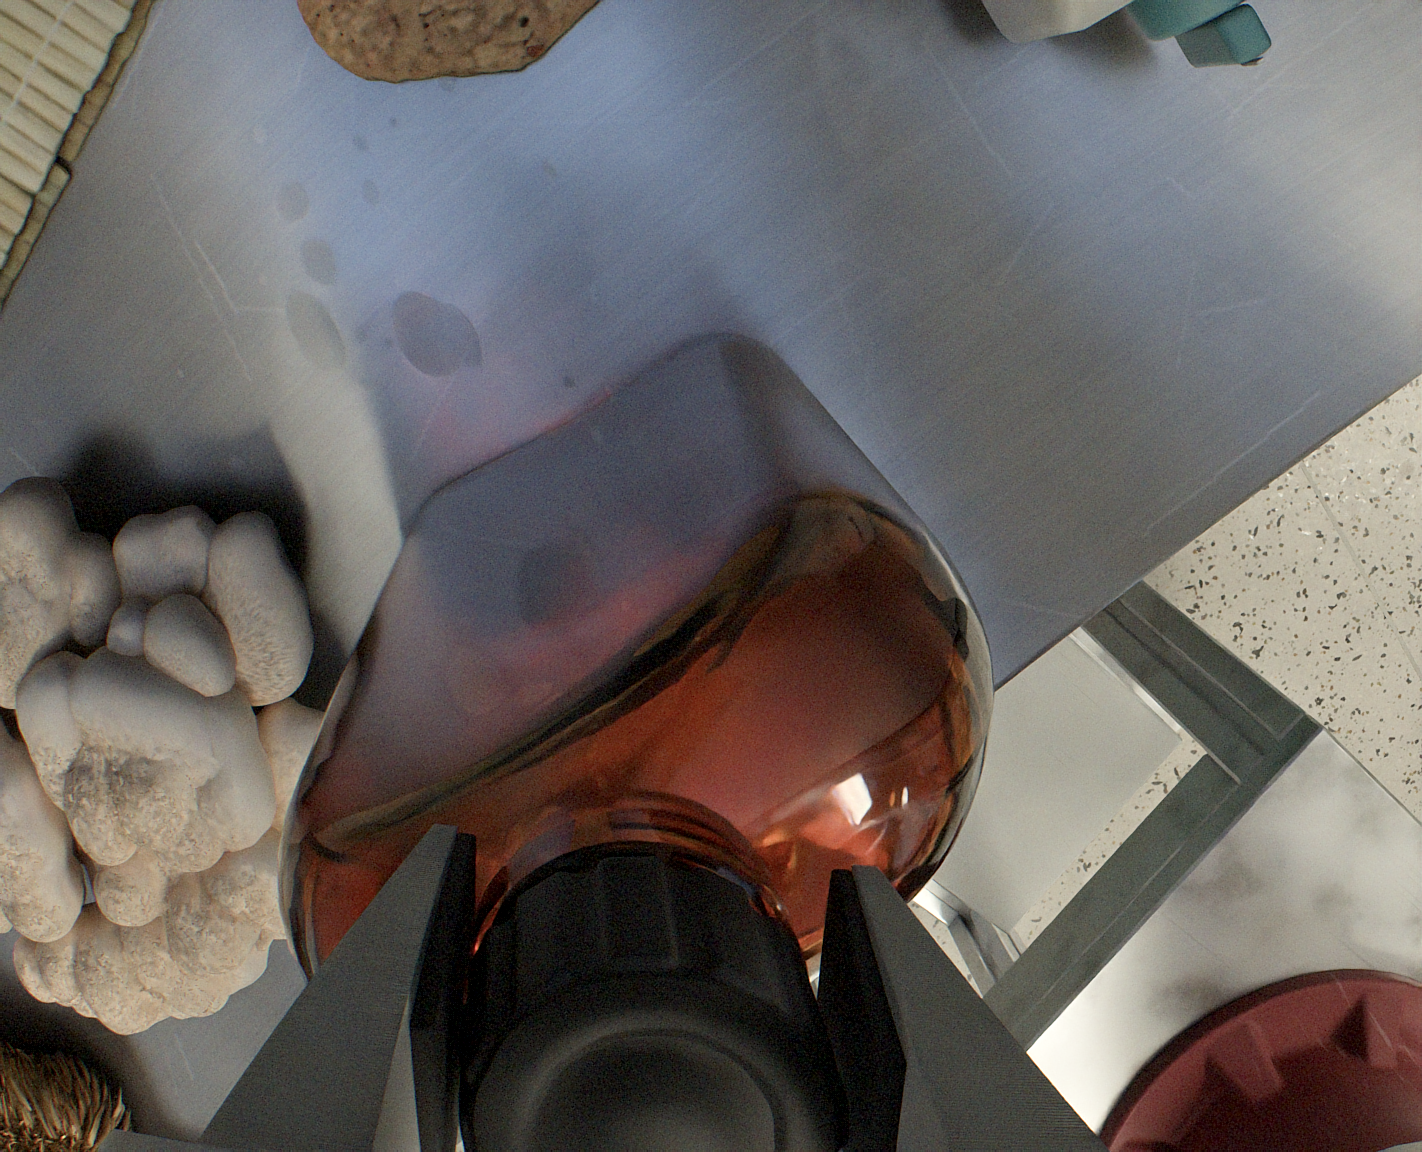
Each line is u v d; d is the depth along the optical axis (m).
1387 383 0.346
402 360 0.238
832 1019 0.122
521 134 0.233
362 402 0.236
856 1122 0.109
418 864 0.102
